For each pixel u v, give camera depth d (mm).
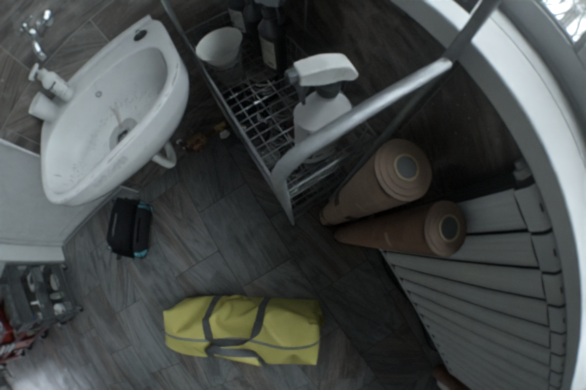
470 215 345
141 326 1121
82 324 1090
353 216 652
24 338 688
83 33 332
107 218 1248
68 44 317
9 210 551
